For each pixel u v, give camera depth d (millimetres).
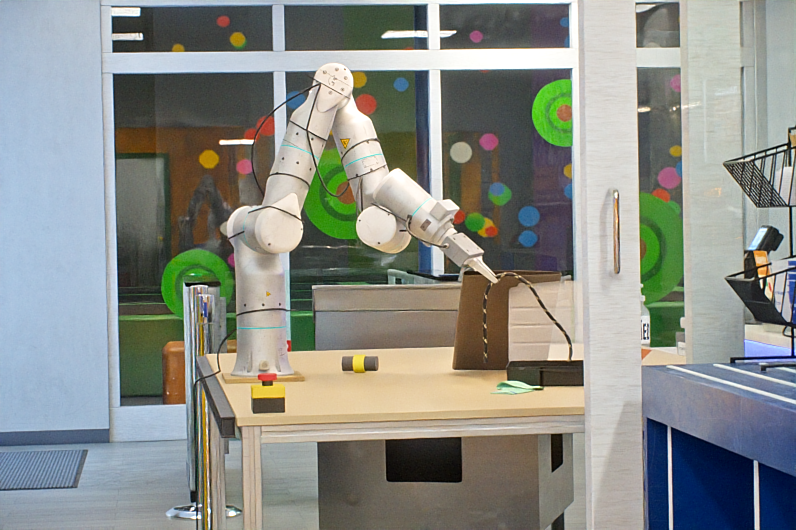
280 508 8197
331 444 6570
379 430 4046
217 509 5839
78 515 8113
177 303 10840
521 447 6416
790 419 2878
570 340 4741
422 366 5231
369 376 4940
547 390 4457
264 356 4849
